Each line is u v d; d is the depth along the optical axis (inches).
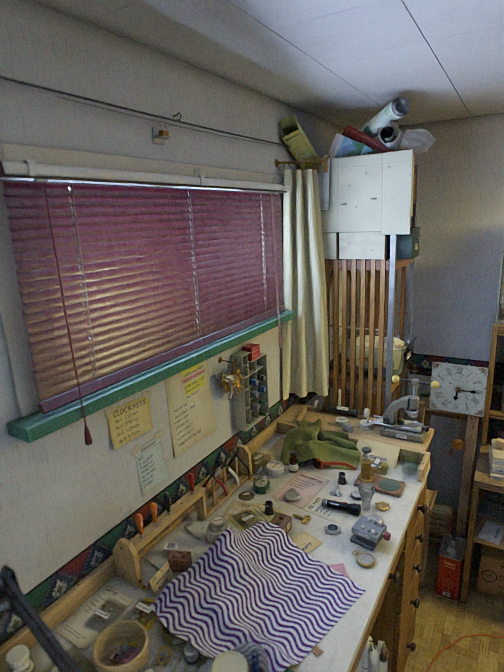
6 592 24.98
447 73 56.70
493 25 41.90
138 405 48.16
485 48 48.02
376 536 47.17
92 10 35.88
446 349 96.39
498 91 65.93
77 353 38.66
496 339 80.09
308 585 43.58
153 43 43.45
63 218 36.25
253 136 62.68
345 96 66.41
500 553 82.13
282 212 71.25
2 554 36.10
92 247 38.95
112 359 42.13
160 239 46.25
